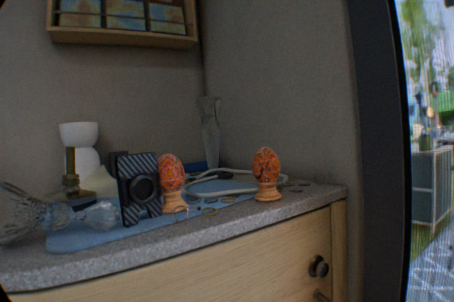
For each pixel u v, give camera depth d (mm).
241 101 663
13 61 572
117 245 231
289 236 330
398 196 290
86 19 637
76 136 572
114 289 215
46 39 617
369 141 320
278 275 320
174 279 246
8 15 550
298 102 475
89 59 681
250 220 291
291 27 469
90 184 586
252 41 589
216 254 272
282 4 482
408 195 302
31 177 603
